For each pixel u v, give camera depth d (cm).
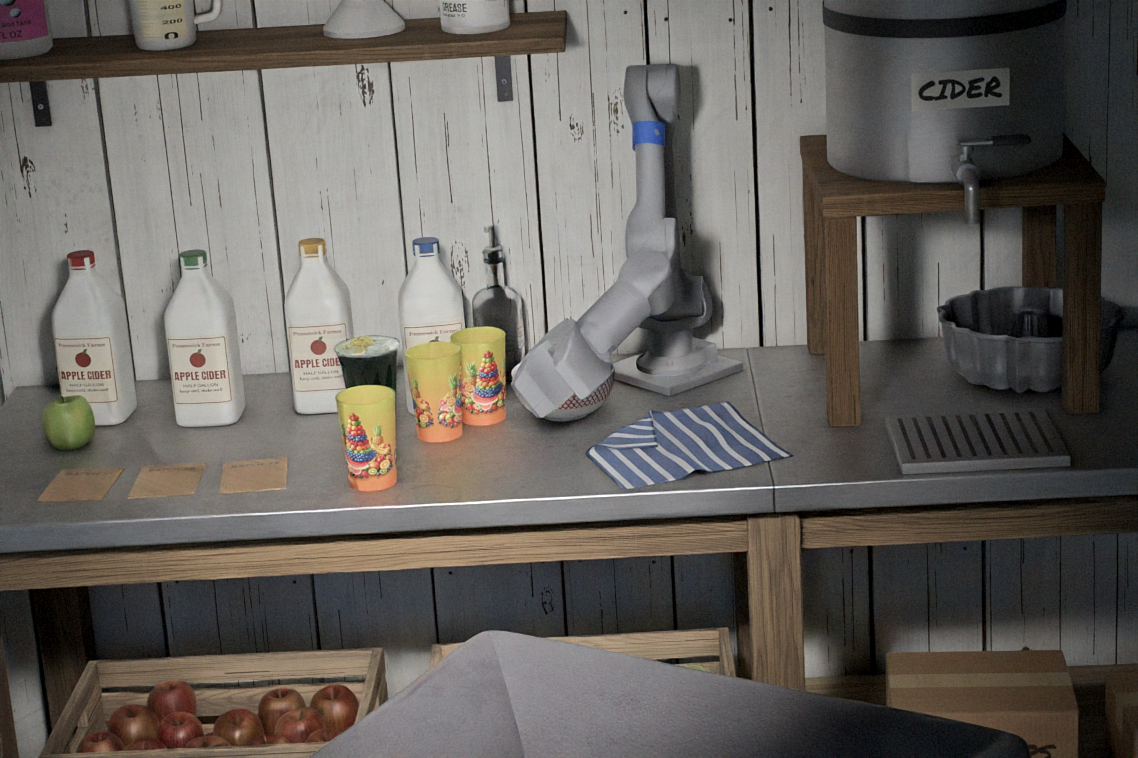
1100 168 356.4
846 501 309.7
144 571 318.4
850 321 324.0
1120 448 314.7
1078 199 317.9
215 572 318.3
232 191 359.1
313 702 352.2
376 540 316.6
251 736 345.7
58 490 323.4
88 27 352.8
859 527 315.2
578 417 338.4
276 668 363.4
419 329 339.5
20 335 367.0
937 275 361.9
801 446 322.6
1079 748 354.5
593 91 353.4
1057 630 380.8
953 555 376.7
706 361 354.2
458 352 330.4
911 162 320.4
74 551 317.6
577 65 352.2
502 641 277.8
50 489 324.0
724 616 381.0
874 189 320.5
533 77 352.8
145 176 358.5
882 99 319.8
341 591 380.0
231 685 385.7
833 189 321.9
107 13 350.6
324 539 316.6
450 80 353.3
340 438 337.1
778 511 310.3
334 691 354.2
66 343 344.5
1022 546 376.2
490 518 311.1
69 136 356.8
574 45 351.2
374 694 349.9
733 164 357.0
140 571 318.4
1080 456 312.8
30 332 366.9
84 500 319.3
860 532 315.4
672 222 324.8
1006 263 361.3
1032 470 309.0
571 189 358.3
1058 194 317.7
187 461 331.8
